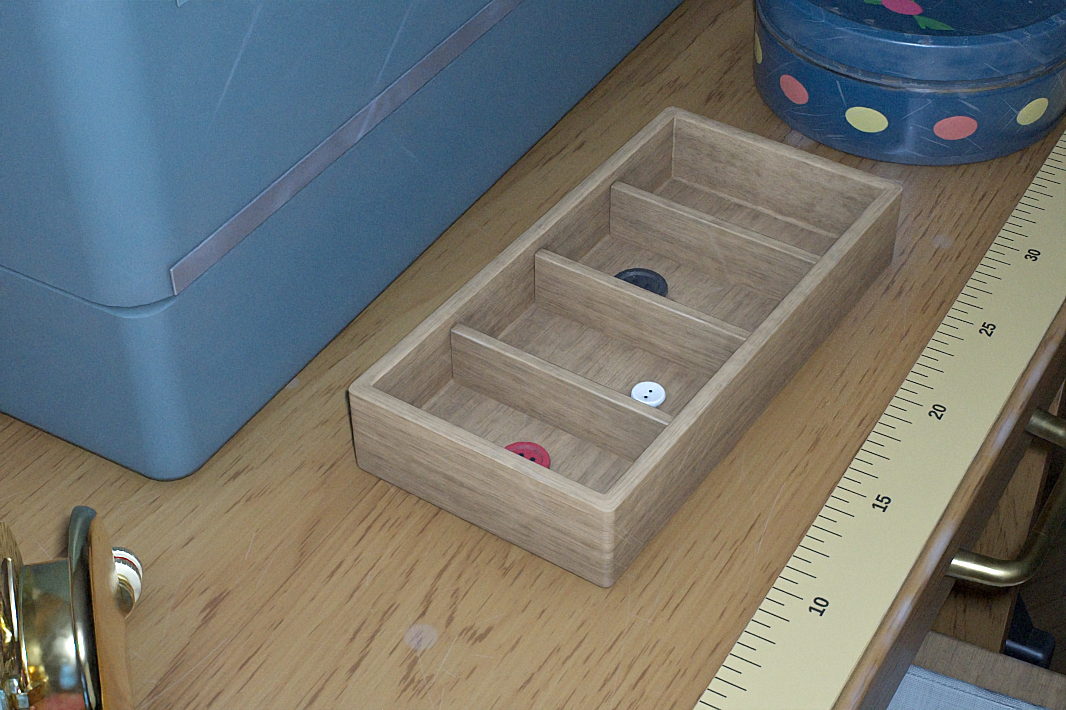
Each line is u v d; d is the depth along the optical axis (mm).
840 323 640
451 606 539
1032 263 658
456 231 685
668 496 555
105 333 541
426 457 558
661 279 646
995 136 707
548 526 541
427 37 618
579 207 642
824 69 704
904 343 631
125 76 485
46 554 557
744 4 816
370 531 563
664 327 608
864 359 624
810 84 713
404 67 611
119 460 580
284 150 563
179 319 542
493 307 615
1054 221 678
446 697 513
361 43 582
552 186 707
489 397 602
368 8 579
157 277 529
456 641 528
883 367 621
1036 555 644
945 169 713
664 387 605
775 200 676
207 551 558
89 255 522
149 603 541
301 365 616
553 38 705
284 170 567
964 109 695
